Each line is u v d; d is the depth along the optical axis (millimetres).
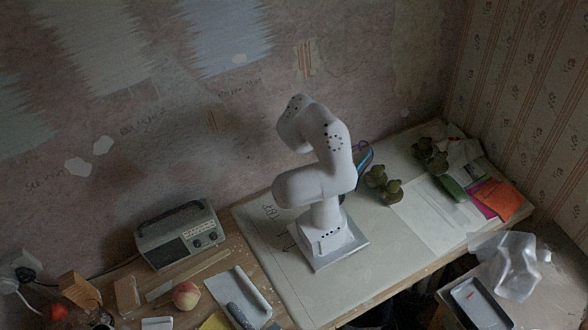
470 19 1157
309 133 753
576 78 964
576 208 1216
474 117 1415
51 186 817
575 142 1086
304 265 1180
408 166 1387
